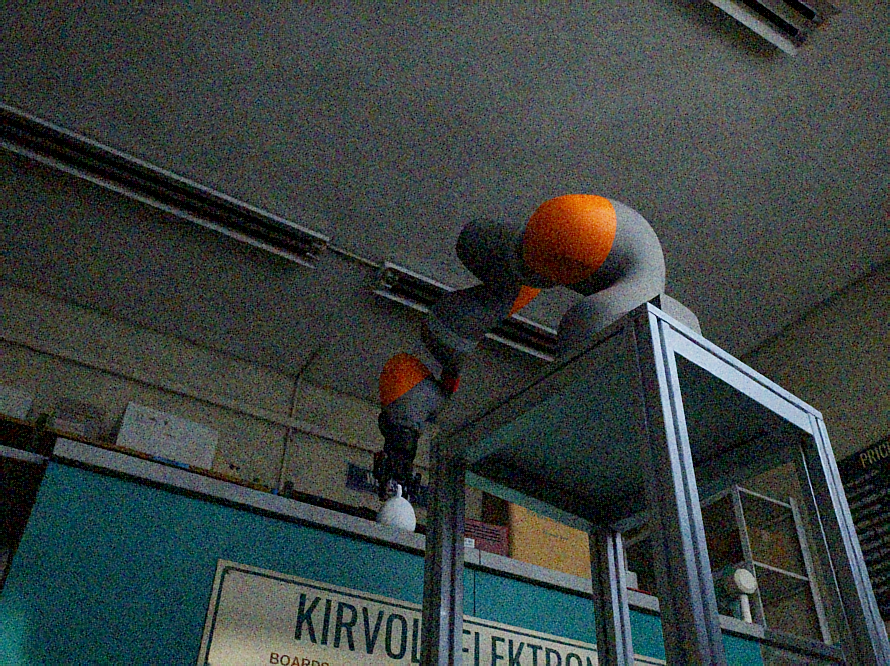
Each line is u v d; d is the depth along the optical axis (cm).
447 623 106.2
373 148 330.8
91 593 133.0
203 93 311.6
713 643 75.9
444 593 108.2
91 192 352.9
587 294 142.1
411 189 347.8
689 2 278.6
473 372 452.9
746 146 326.2
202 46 295.7
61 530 135.5
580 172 338.5
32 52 299.1
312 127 323.2
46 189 352.0
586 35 289.1
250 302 409.1
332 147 330.8
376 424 472.3
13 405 336.4
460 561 112.6
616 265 135.8
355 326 422.6
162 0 281.9
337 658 148.1
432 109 315.3
